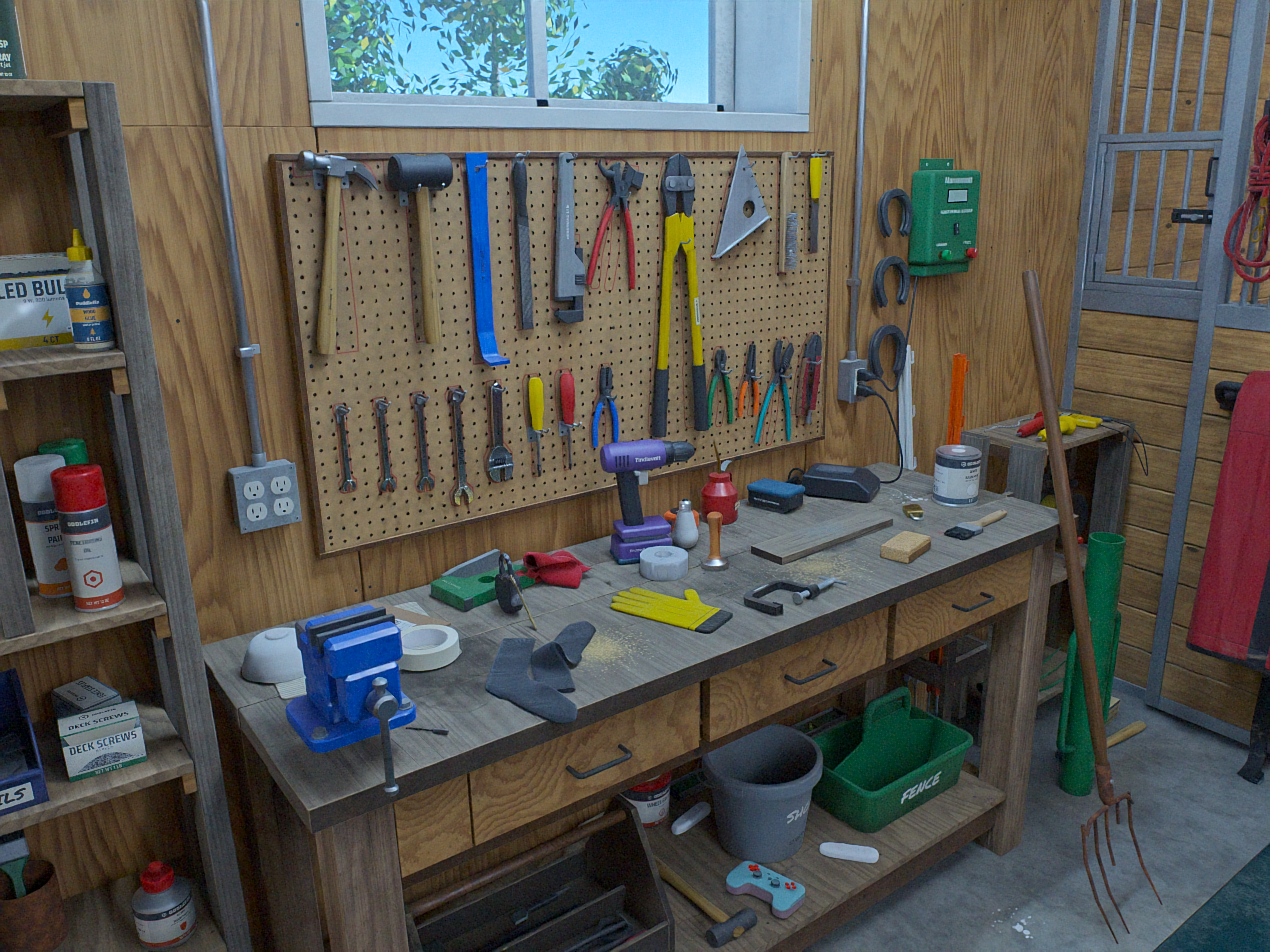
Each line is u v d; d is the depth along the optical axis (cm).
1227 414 279.8
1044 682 315.8
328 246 167.3
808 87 229.9
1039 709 319.1
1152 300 296.8
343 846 134.8
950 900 236.2
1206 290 277.6
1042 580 231.9
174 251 157.8
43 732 157.0
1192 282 287.8
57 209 146.9
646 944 191.4
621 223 204.7
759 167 223.6
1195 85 335.1
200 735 149.0
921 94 254.0
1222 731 296.8
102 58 146.0
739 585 194.2
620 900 205.4
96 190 126.9
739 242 224.9
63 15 141.9
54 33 141.7
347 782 132.8
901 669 291.1
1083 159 304.2
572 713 148.2
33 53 140.7
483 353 189.7
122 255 128.7
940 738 254.2
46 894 155.2
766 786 212.2
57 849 166.8
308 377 172.8
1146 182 329.4
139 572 152.4
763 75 236.0
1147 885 239.2
